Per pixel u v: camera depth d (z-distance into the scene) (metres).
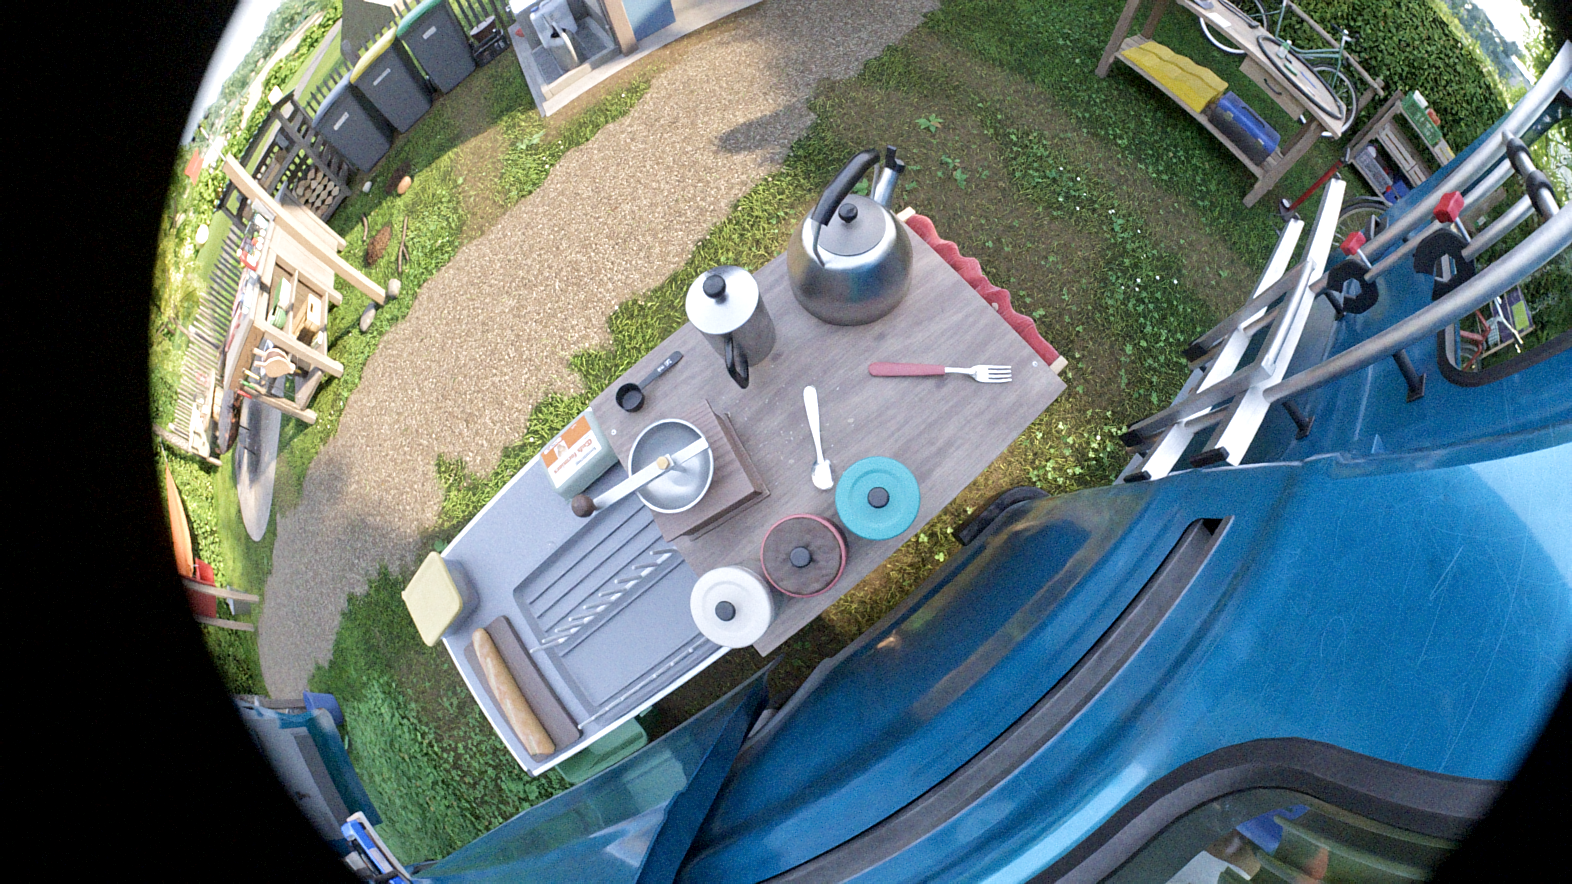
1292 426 0.530
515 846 0.258
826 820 0.277
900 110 1.985
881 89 2.035
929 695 0.434
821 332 0.613
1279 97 1.436
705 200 1.745
